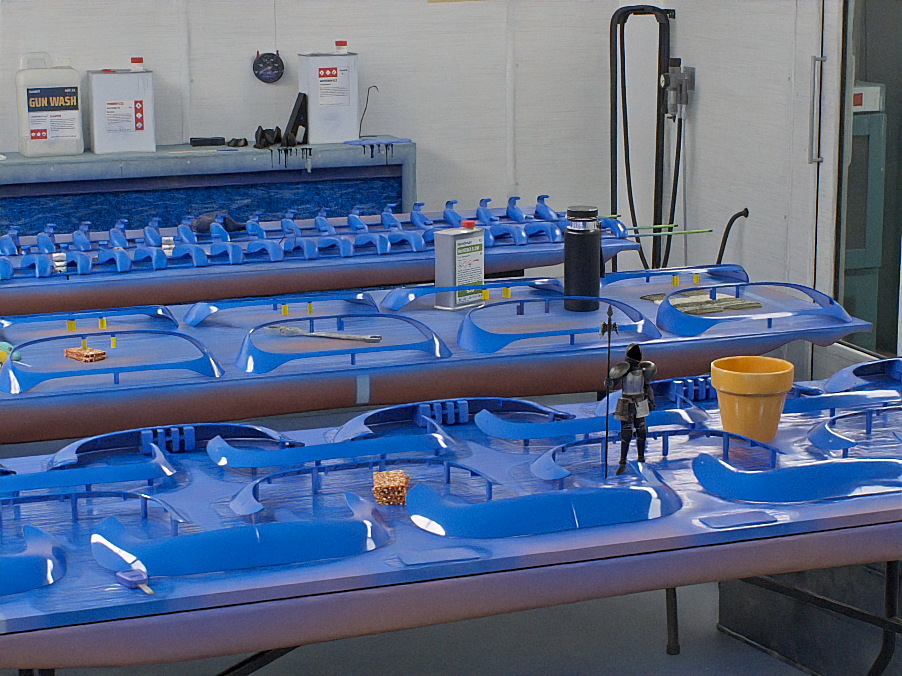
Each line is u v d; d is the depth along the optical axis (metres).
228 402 3.931
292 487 3.174
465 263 4.599
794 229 6.328
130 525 2.982
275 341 4.274
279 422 6.646
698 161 6.918
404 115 6.951
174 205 6.481
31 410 3.799
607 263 7.333
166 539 2.790
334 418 6.694
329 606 2.742
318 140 6.674
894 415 3.602
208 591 2.686
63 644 2.622
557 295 4.770
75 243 5.463
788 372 3.389
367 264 5.255
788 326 4.389
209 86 6.693
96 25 6.524
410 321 4.244
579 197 7.243
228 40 6.685
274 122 6.795
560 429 3.389
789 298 4.710
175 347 4.222
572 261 4.550
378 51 6.873
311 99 6.638
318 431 3.521
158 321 4.497
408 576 2.773
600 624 4.725
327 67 6.636
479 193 7.105
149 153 6.430
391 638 4.644
